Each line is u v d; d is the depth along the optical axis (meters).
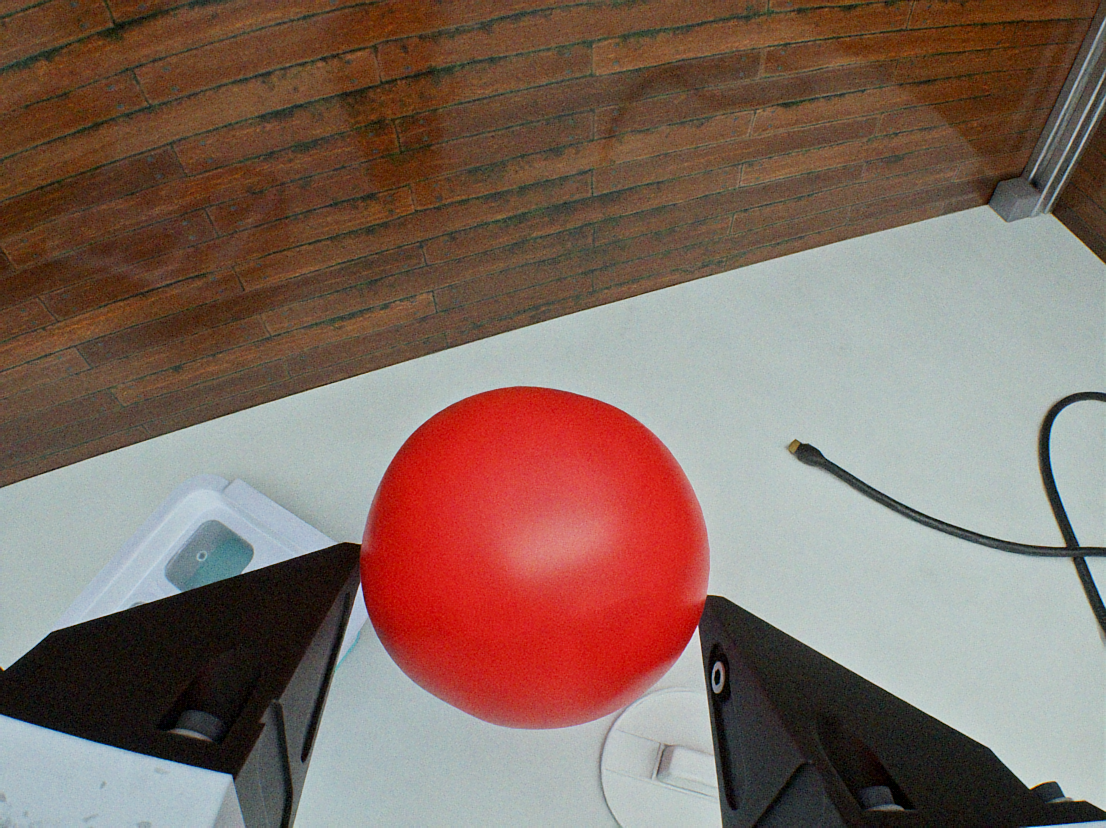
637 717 0.322
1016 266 0.503
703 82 0.371
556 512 0.093
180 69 0.271
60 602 0.365
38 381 0.365
